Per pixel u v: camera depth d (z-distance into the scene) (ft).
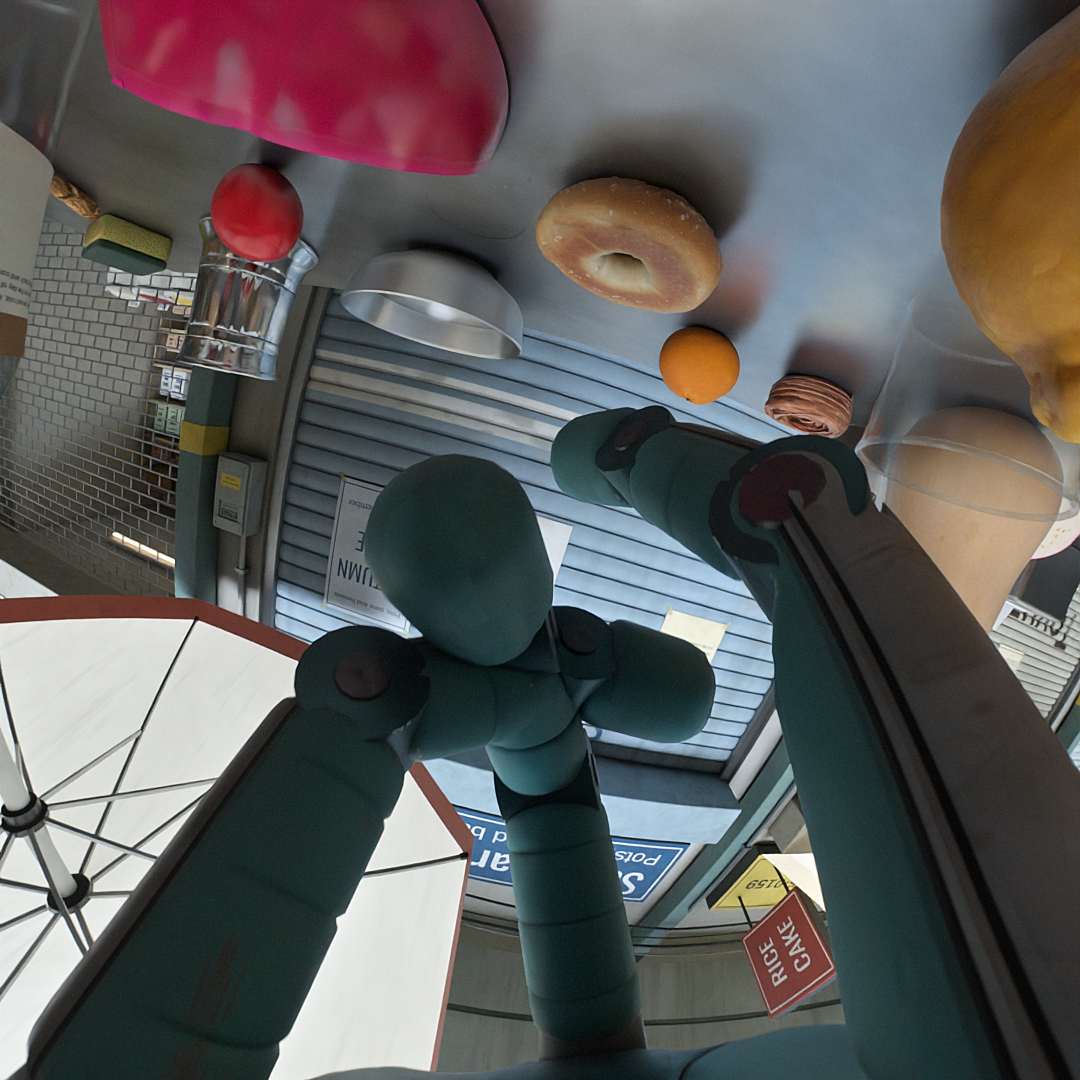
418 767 3.485
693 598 5.205
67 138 0.336
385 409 4.652
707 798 5.354
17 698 2.319
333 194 0.560
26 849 1.616
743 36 0.174
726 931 7.218
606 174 0.404
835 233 0.348
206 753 3.161
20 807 1.306
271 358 0.917
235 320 0.772
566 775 0.202
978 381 0.454
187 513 4.258
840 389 0.762
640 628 0.230
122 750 2.723
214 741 3.305
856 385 0.726
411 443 4.761
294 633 5.418
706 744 5.809
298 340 4.275
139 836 2.236
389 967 1.870
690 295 0.509
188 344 0.749
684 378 0.815
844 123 0.210
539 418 4.680
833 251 0.380
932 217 0.251
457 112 0.259
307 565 5.149
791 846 5.502
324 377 4.559
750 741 5.676
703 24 0.175
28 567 4.640
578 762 0.207
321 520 4.989
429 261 0.685
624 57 0.225
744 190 0.349
